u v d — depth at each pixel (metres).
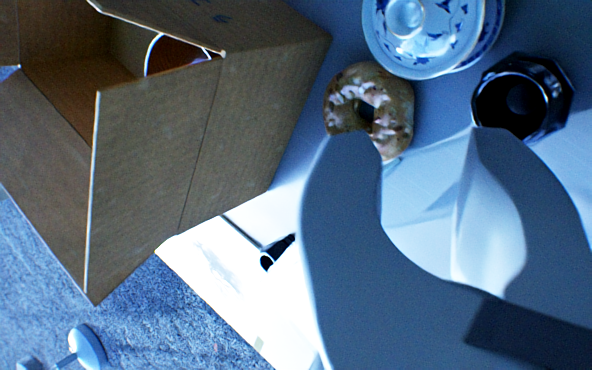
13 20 0.471
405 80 0.348
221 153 0.375
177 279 2.096
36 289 3.791
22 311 4.483
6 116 0.486
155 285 2.270
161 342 2.471
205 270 0.639
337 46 0.384
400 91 0.342
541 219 0.120
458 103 0.337
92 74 0.548
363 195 0.135
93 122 0.487
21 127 0.478
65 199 0.441
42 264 3.411
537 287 0.106
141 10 0.250
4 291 4.709
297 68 0.373
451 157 0.355
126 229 0.333
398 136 0.352
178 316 2.227
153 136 0.286
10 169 0.461
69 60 0.552
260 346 0.618
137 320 2.562
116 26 0.566
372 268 0.115
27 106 0.488
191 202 0.394
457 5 0.257
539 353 0.093
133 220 0.333
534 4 0.282
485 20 0.293
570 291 0.104
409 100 0.345
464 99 0.333
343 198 0.135
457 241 0.181
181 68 0.267
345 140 0.165
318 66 0.397
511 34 0.297
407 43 0.279
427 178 0.375
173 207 0.374
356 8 0.361
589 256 0.110
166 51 0.440
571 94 0.257
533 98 0.271
